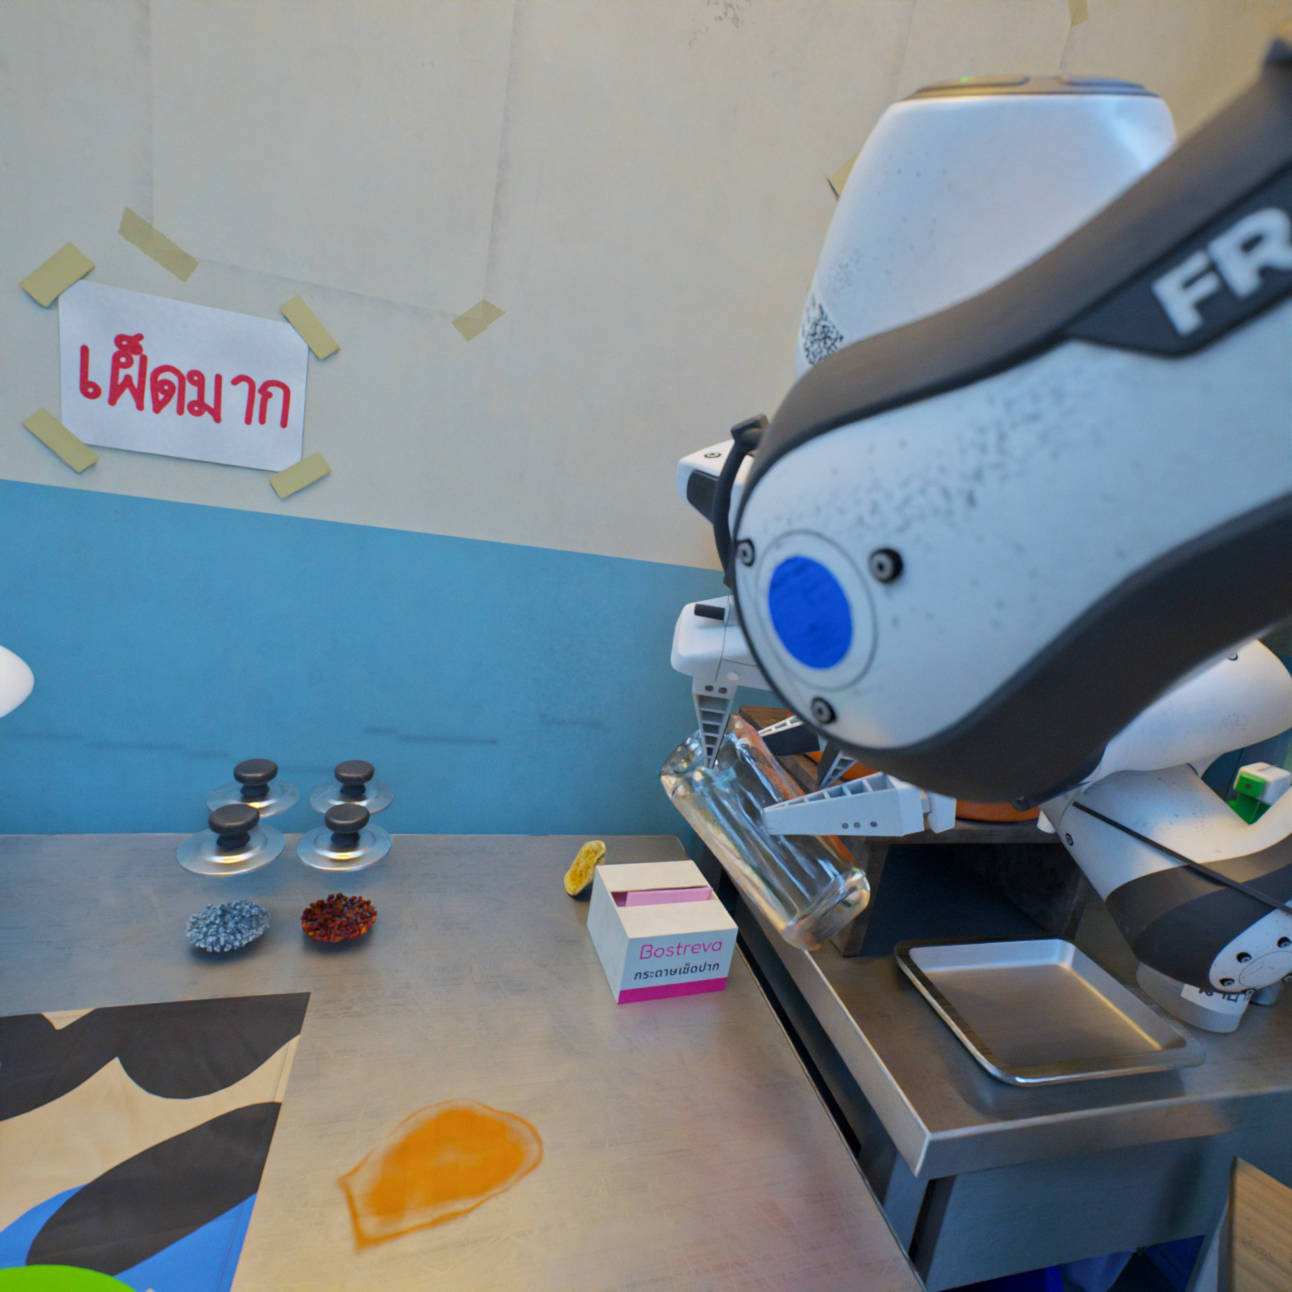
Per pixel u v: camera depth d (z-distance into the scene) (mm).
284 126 664
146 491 706
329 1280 400
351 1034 555
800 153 803
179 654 751
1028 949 691
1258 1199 572
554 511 826
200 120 647
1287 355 80
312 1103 496
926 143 184
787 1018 813
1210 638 96
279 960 616
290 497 744
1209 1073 595
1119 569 99
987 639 114
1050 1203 571
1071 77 173
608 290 782
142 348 675
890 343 125
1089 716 112
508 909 737
